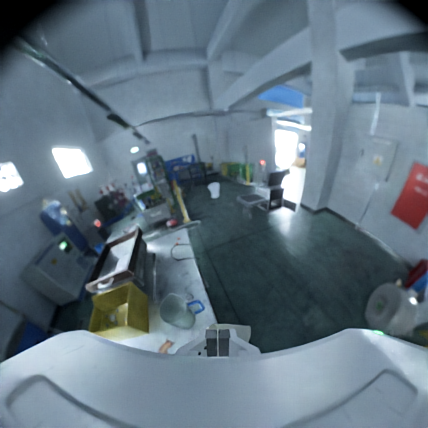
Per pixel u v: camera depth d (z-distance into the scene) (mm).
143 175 5456
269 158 3653
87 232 2320
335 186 2100
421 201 577
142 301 508
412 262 924
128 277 526
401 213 922
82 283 1573
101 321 457
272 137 3045
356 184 1631
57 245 1168
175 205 3487
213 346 78
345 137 1359
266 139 3303
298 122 5700
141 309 471
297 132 6430
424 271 560
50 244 1023
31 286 728
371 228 1629
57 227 1310
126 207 4362
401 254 1118
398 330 456
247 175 4285
